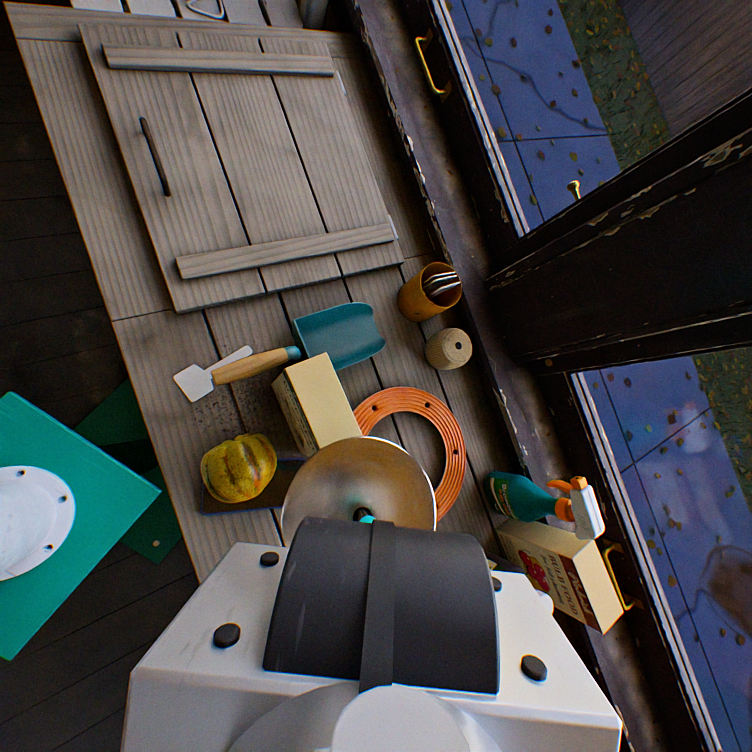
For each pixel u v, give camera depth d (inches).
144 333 21.03
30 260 46.60
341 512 9.09
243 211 23.69
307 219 25.35
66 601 42.68
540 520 27.41
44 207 48.10
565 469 28.74
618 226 18.86
